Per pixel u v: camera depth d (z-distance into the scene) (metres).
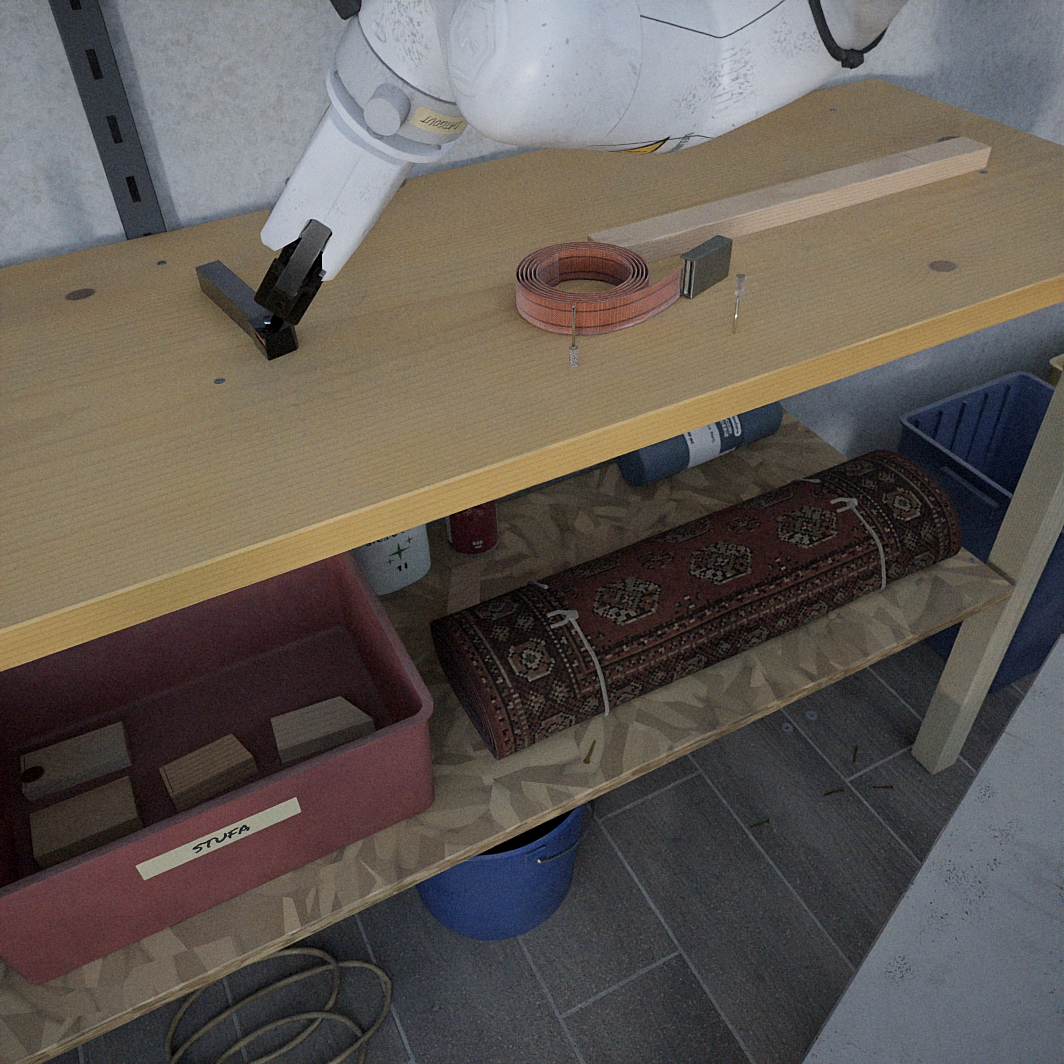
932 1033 0.483
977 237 0.777
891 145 0.939
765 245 0.777
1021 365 1.668
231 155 0.849
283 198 0.507
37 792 0.898
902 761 1.378
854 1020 0.489
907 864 1.258
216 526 0.530
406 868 0.845
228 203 0.873
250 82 0.821
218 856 0.776
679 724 0.954
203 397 0.630
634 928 1.204
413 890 1.252
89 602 0.489
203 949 0.795
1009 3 1.167
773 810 1.325
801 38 0.387
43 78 0.749
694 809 1.330
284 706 0.980
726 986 1.146
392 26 0.434
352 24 0.456
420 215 0.844
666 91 0.403
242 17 0.789
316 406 0.618
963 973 0.505
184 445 0.590
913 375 1.533
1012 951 0.513
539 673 0.906
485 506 1.106
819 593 1.014
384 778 0.819
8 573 0.506
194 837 0.745
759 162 0.915
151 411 0.620
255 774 0.918
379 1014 1.134
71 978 0.779
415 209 0.854
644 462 1.192
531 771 0.917
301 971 1.175
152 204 0.818
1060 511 1.039
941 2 1.117
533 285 0.684
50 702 0.940
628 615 0.949
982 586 1.086
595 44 0.366
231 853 0.782
